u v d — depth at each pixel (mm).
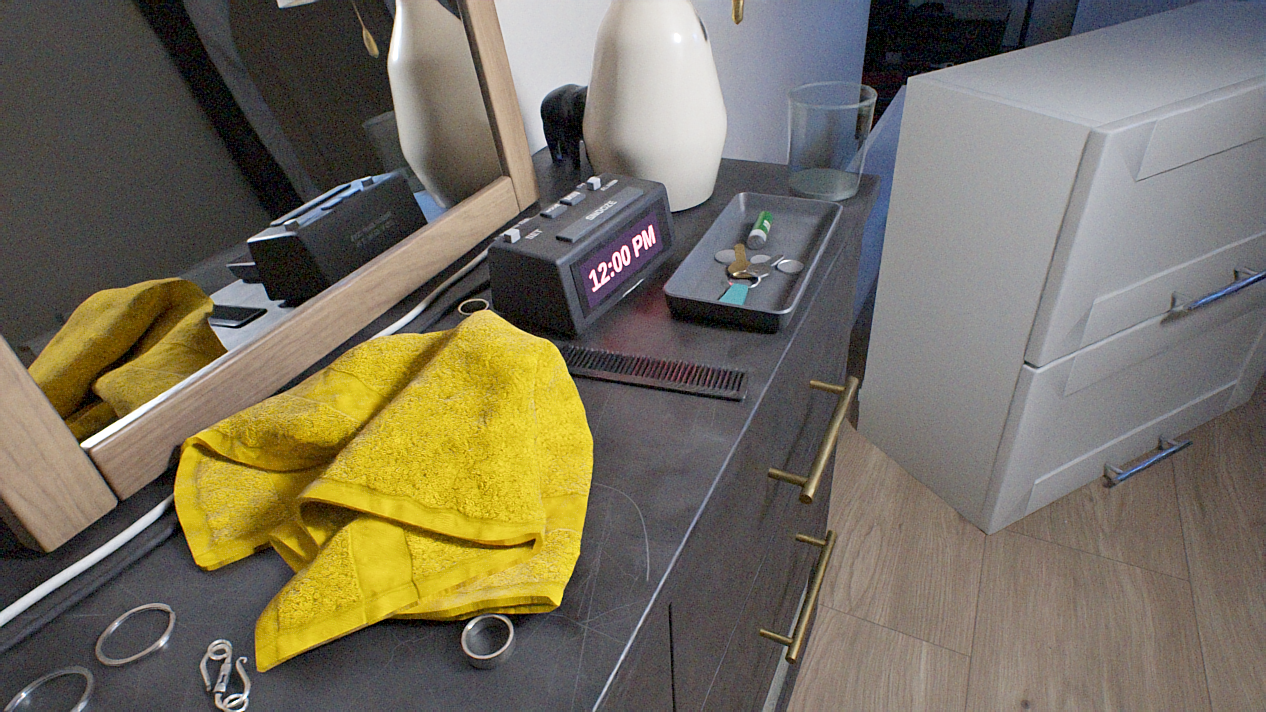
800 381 662
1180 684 1181
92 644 371
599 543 402
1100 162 1026
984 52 3483
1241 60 1207
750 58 1615
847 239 678
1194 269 1291
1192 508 1459
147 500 450
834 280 655
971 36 3442
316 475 452
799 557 878
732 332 561
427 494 391
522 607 357
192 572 403
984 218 1214
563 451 442
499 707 330
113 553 418
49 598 396
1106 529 1426
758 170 819
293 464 451
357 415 446
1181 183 1154
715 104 700
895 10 3606
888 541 1426
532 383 425
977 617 1285
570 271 543
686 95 674
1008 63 1292
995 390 1301
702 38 676
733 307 552
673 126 679
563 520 402
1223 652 1222
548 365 444
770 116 1836
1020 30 3702
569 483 424
